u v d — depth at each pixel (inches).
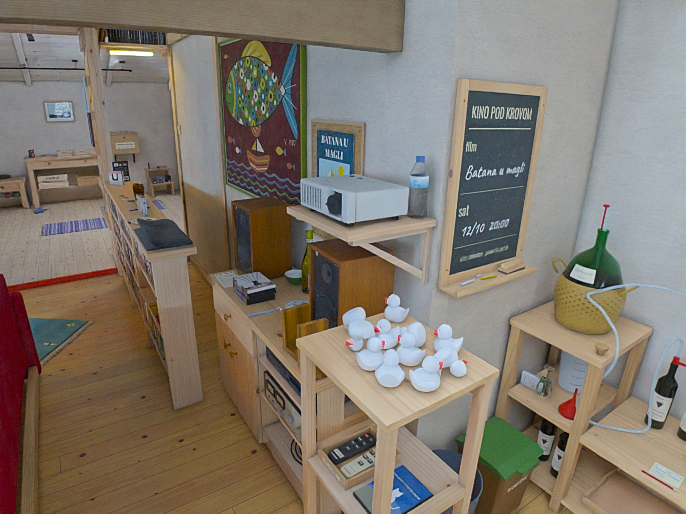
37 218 233.87
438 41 50.49
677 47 59.65
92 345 117.36
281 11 45.48
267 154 95.74
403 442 55.26
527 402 72.48
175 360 90.43
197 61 130.49
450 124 51.83
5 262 168.89
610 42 66.52
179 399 93.64
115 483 74.38
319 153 76.99
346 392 39.98
